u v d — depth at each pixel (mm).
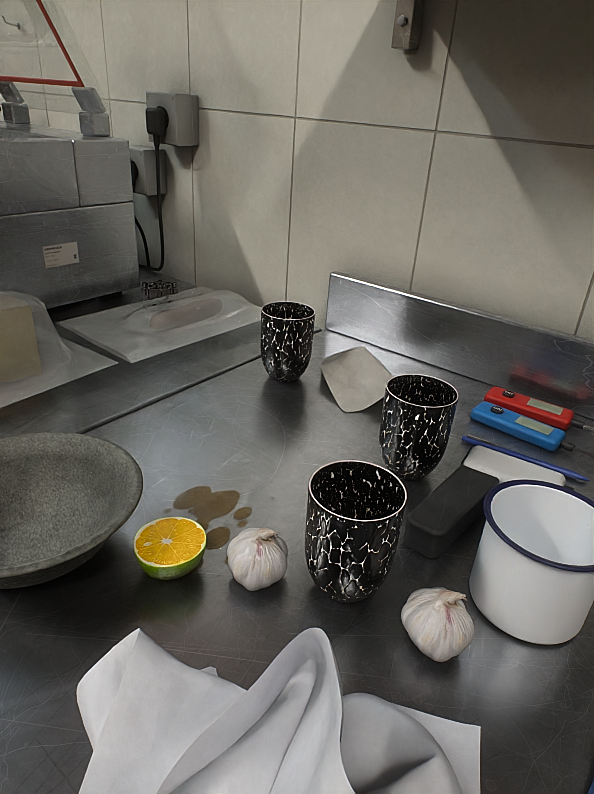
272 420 678
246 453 613
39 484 507
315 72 847
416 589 456
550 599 391
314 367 820
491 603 423
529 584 392
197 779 298
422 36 735
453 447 651
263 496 549
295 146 914
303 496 553
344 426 677
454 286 826
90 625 406
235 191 1027
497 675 391
